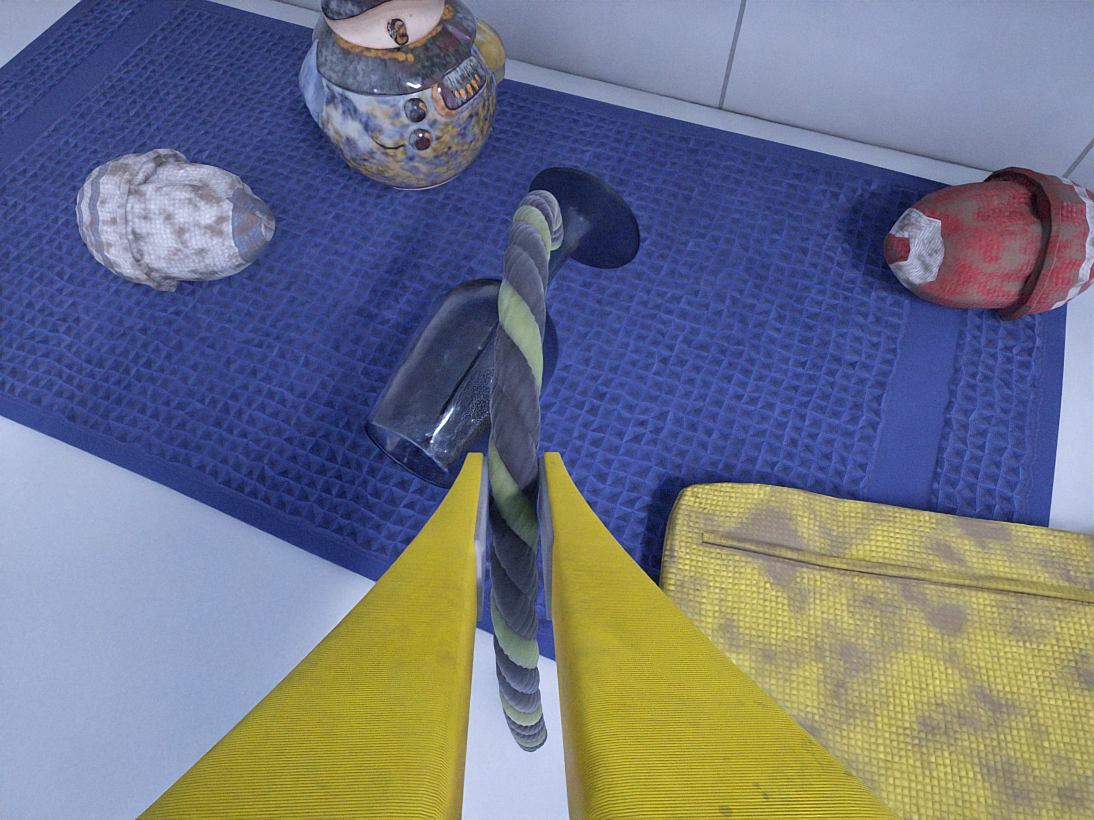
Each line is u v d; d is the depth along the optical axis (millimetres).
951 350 353
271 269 395
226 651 297
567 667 95
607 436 337
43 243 410
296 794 73
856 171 415
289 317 378
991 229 325
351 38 342
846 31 387
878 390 344
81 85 478
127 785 275
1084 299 369
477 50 373
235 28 504
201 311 382
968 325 360
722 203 407
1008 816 238
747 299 373
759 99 440
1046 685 257
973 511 312
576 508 136
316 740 80
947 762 247
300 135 448
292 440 342
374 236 404
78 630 304
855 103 418
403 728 81
